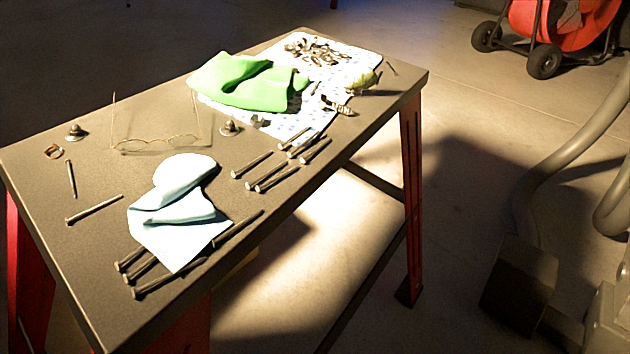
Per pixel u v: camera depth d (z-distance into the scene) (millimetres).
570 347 779
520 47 2304
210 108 624
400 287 916
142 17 2720
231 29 2556
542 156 1406
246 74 685
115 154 512
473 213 1149
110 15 2738
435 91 1854
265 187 464
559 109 1721
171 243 380
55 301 871
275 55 814
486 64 2160
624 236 1066
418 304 887
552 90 1890
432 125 1584
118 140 539
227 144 539
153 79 1884
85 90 1765
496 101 1778
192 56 2145
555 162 1232
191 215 403
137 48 2222
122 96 1727
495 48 2275
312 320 851
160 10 2878
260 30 2555
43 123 1516
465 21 2865
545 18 1969
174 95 658
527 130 1562
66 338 799
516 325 823
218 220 413
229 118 599
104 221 410
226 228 402
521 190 1176
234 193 454
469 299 899
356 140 564
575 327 798
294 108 624
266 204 439
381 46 2363
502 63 2178
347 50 851
